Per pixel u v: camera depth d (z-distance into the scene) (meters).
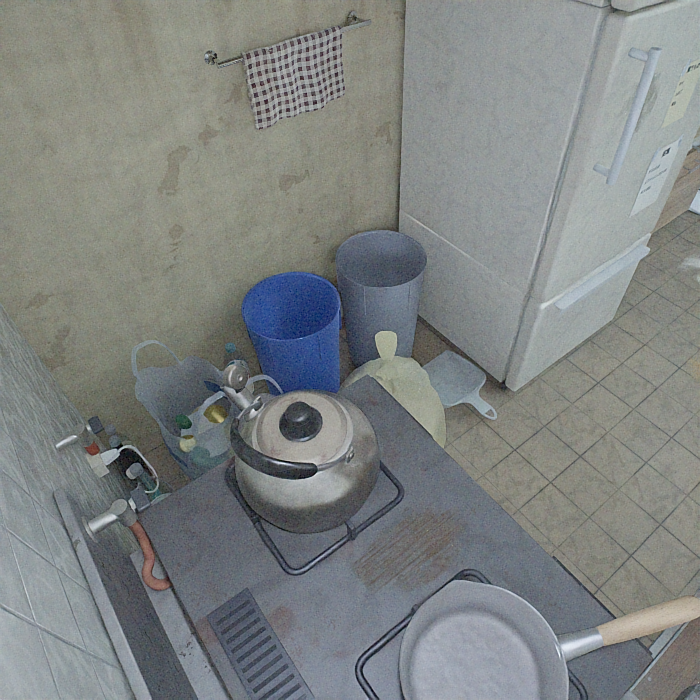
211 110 1.287
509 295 1.627
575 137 1.183
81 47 1.037
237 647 0.670
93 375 1.546
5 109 1.020
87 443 0.975
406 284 1.643
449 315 1.952
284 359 1.575
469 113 1.405
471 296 1.788
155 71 1.153
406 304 1.726
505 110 1.303
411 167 1.719
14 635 0.391
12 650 0.374
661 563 1.482
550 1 1.070
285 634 0.683
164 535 0.778
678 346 2.025
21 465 0.674
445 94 1.442
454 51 1.342
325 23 1.328
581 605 0.691
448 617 0.647
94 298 1.399
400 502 0.801
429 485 0.818
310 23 1.304
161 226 1.395
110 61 1.086
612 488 1.645
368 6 1.371
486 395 1.906
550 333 1.714
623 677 0.631
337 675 0.648
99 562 0.693
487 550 0.746
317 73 1.313
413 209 1.821
